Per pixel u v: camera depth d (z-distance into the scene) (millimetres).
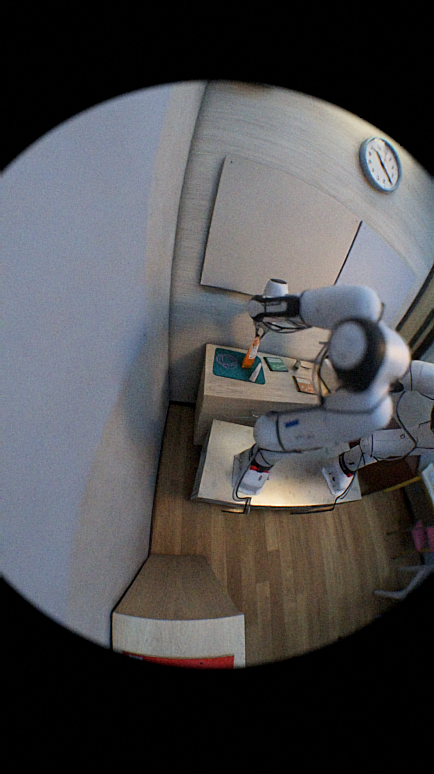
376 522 762
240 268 658
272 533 797
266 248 584
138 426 533
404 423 1239
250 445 734
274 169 322
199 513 861
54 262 85
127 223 173
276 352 1056
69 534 99
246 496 554
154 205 275
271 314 429
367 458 489
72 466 141
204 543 714
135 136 67
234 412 829
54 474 107
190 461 1128
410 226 313
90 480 213
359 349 162
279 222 493
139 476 545
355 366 171
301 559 635
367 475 911
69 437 143
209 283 712
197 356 1076
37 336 90
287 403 772
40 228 54
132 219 181
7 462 55
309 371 1013
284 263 627
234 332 948
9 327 60
